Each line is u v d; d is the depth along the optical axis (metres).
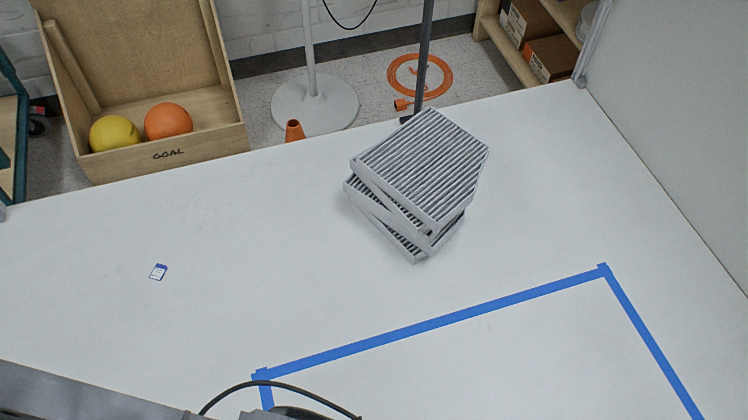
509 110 1.300
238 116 2.357
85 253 1.068
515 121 1.281
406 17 2.535
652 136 1.169
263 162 1.202
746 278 1.025
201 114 2.361
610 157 1.223
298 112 2.345
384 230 1.083
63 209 1.126
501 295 1.029
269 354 0.960
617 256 1.080
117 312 1.000
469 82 2.512
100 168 2.089
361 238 1.096
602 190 1.171
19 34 2.054
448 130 1.078
